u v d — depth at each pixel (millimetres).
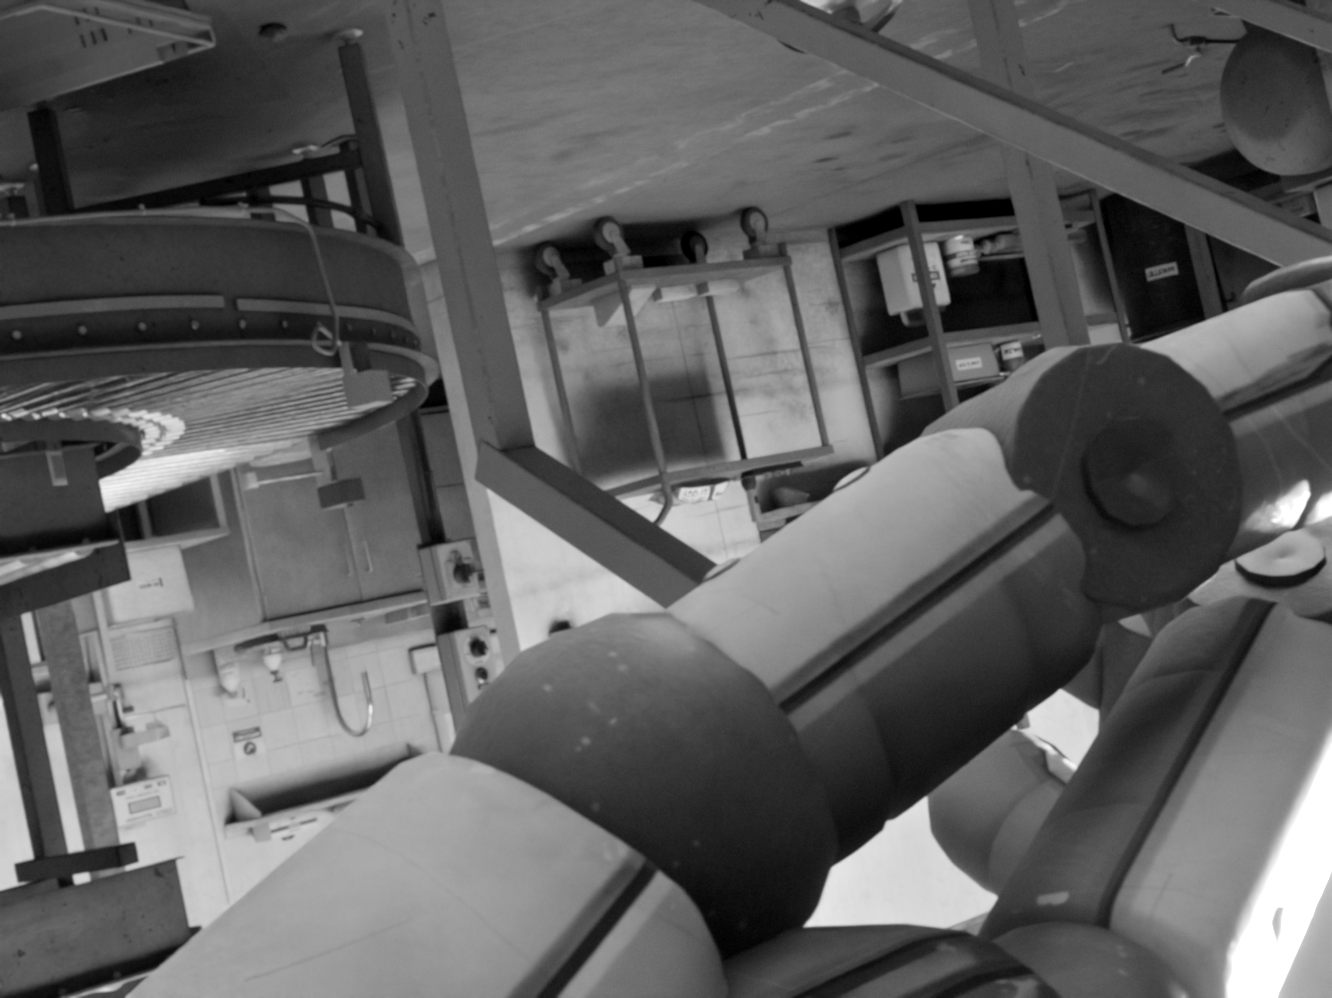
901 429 8447
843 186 7533
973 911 8234
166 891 4348
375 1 4311
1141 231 9045
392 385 4737
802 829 111
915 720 116
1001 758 187
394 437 9868
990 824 184
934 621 117
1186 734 128
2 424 4049
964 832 186
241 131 5044
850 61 1942
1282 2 2610
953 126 6912
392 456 9843
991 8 2864
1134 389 126
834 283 8349
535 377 7328
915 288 8257
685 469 7060
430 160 2305
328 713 10139
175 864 4371
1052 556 121
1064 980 112
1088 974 112
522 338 7321
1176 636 138
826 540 117
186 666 9681
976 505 120
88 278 3601
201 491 9467
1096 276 9415
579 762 107
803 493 7849
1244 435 129
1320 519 138
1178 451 126
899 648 116
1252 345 132
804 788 111
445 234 2302
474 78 5049
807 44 1972
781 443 8016
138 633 9087
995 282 8970
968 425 128
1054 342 2854
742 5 2016
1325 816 131
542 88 5280
